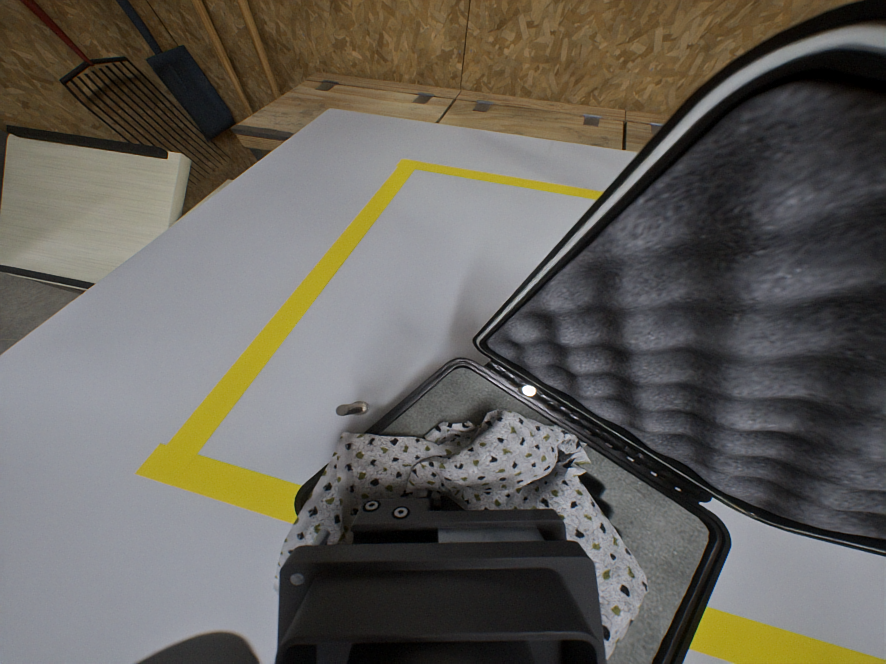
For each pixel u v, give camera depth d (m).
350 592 0.070
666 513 0.151
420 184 0.411
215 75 1.031
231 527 0.196
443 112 0.794
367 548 0.083
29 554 0.186
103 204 0.569
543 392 0.176
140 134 0.902
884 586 0.187
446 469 0.132
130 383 0.248
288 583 0.077
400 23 0.760
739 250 0.067
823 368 0.079
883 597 0.184
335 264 0.325
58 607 0.173
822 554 0.195
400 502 0.108
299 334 0.277
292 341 0.273
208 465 0.215
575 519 0.129
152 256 0.326
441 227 0.363
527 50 0.752
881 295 0.059
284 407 0.240
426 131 0.493
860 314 0.066
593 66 0.752
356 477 0.138
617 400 0.153
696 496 0.151
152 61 0.867
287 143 0.462
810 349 0.074
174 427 0.229
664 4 0.620
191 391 0.245
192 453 0.219
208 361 0.260
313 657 0.073
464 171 0.430
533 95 0.851
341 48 0.851
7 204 0.594
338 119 0.509
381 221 0.367
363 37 0.811
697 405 0.114
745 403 0.100
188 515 0.199
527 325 0.144
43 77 0.728
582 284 0.106
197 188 1.190
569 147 0.474
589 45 0.714
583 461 0.148
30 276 0.587
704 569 0.137
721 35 0.644
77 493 0.204
